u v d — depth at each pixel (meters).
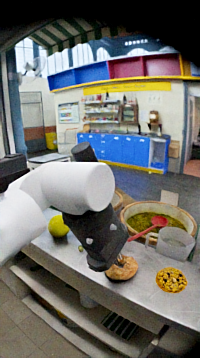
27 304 1.196
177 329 0.303
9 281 1.401
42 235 0.643
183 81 3.052
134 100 4.040
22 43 5.792
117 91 4.305
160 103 3.705
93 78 4.593
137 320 0.409
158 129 4.047
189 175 3.960
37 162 1.276
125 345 0.591
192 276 0.402
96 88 4.675
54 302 0.832
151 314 0.345
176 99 3.385
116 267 0.442
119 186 3.469
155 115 3.728
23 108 6.757
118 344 0.600
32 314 1.232
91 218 0.280
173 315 0.316
